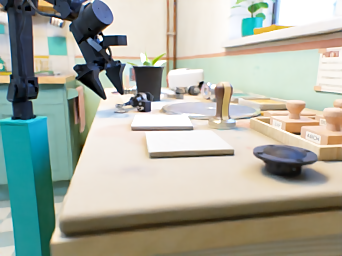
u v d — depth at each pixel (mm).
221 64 1600
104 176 328
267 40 1065
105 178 322
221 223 272
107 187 299
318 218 293
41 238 1045
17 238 1052
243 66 1331
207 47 1826
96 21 689
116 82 800
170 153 395
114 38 690
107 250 253
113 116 707
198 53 2023
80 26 712
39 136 1003
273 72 1084
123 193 285
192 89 1200
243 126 608
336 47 774
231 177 329
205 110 772
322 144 427
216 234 272
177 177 327
